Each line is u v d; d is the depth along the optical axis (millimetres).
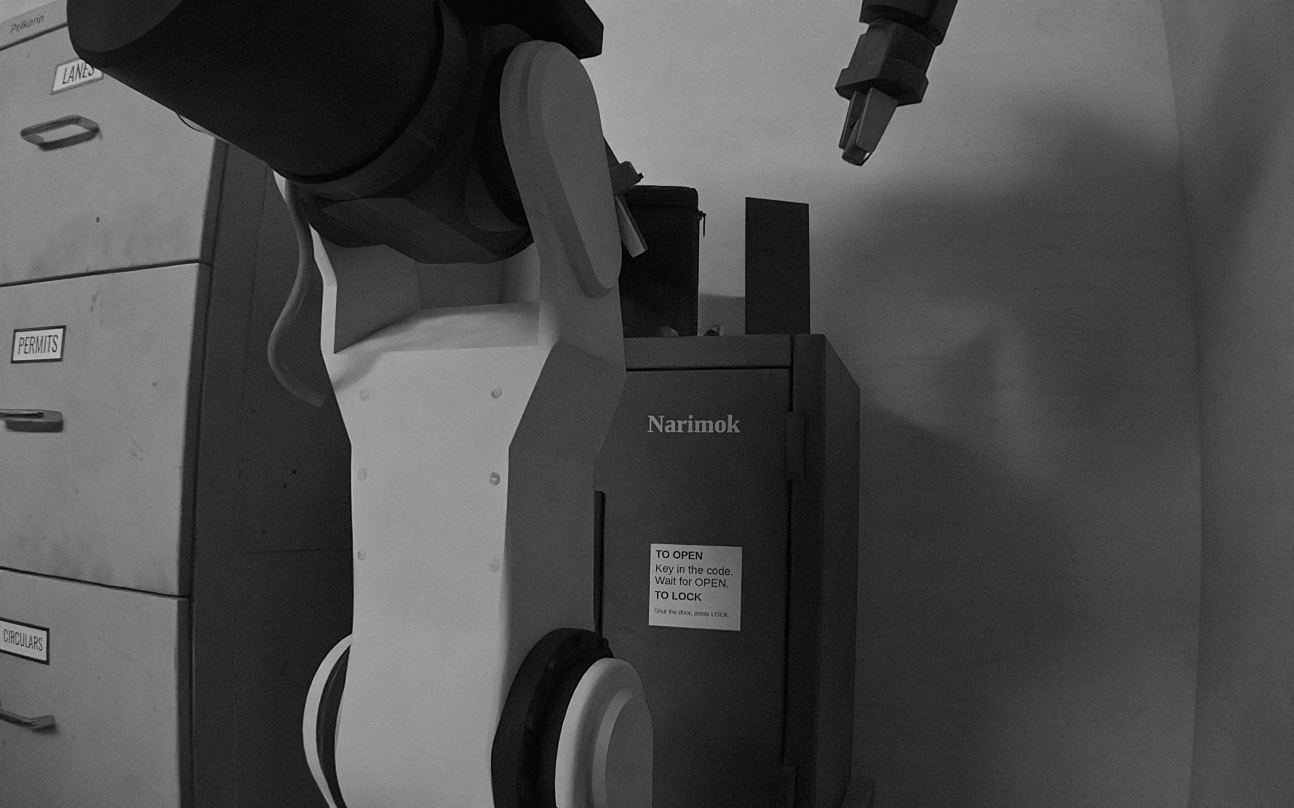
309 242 452
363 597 497
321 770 507
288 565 902
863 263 1246
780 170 1295
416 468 490
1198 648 1060
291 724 889
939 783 1138
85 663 782
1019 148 1198
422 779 458
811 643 787
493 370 477
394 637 487
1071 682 1104
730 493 821
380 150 402
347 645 539
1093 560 1114
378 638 490
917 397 1205
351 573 1008
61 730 786
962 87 1230
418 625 483
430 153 419
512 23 549
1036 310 1171
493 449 474
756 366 831
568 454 533
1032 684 1119
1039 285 1173
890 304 1229
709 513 825
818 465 803
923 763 1147
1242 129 878
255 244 858
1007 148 1203
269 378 878
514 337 491
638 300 944
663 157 1350
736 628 805
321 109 362
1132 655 1085
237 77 325
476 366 481
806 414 811
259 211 862
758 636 799
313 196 442
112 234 828
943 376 1198
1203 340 1071
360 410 506
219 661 797
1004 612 1141
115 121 848
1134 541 1101
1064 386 1150
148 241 810
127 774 755
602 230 500
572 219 466
